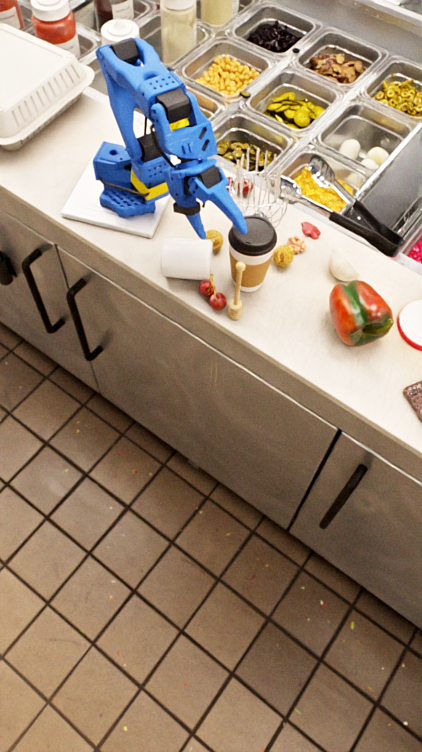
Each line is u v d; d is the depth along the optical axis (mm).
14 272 1335
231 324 829
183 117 698
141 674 1442
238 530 1617
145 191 860
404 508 967
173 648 1471
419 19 1192
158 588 1540
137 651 1466
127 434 1752
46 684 1429
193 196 762
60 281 1208
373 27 1258
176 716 1400
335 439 1011
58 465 1701
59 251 1103
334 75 1266
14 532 1605
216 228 918
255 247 760
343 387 783
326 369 796
